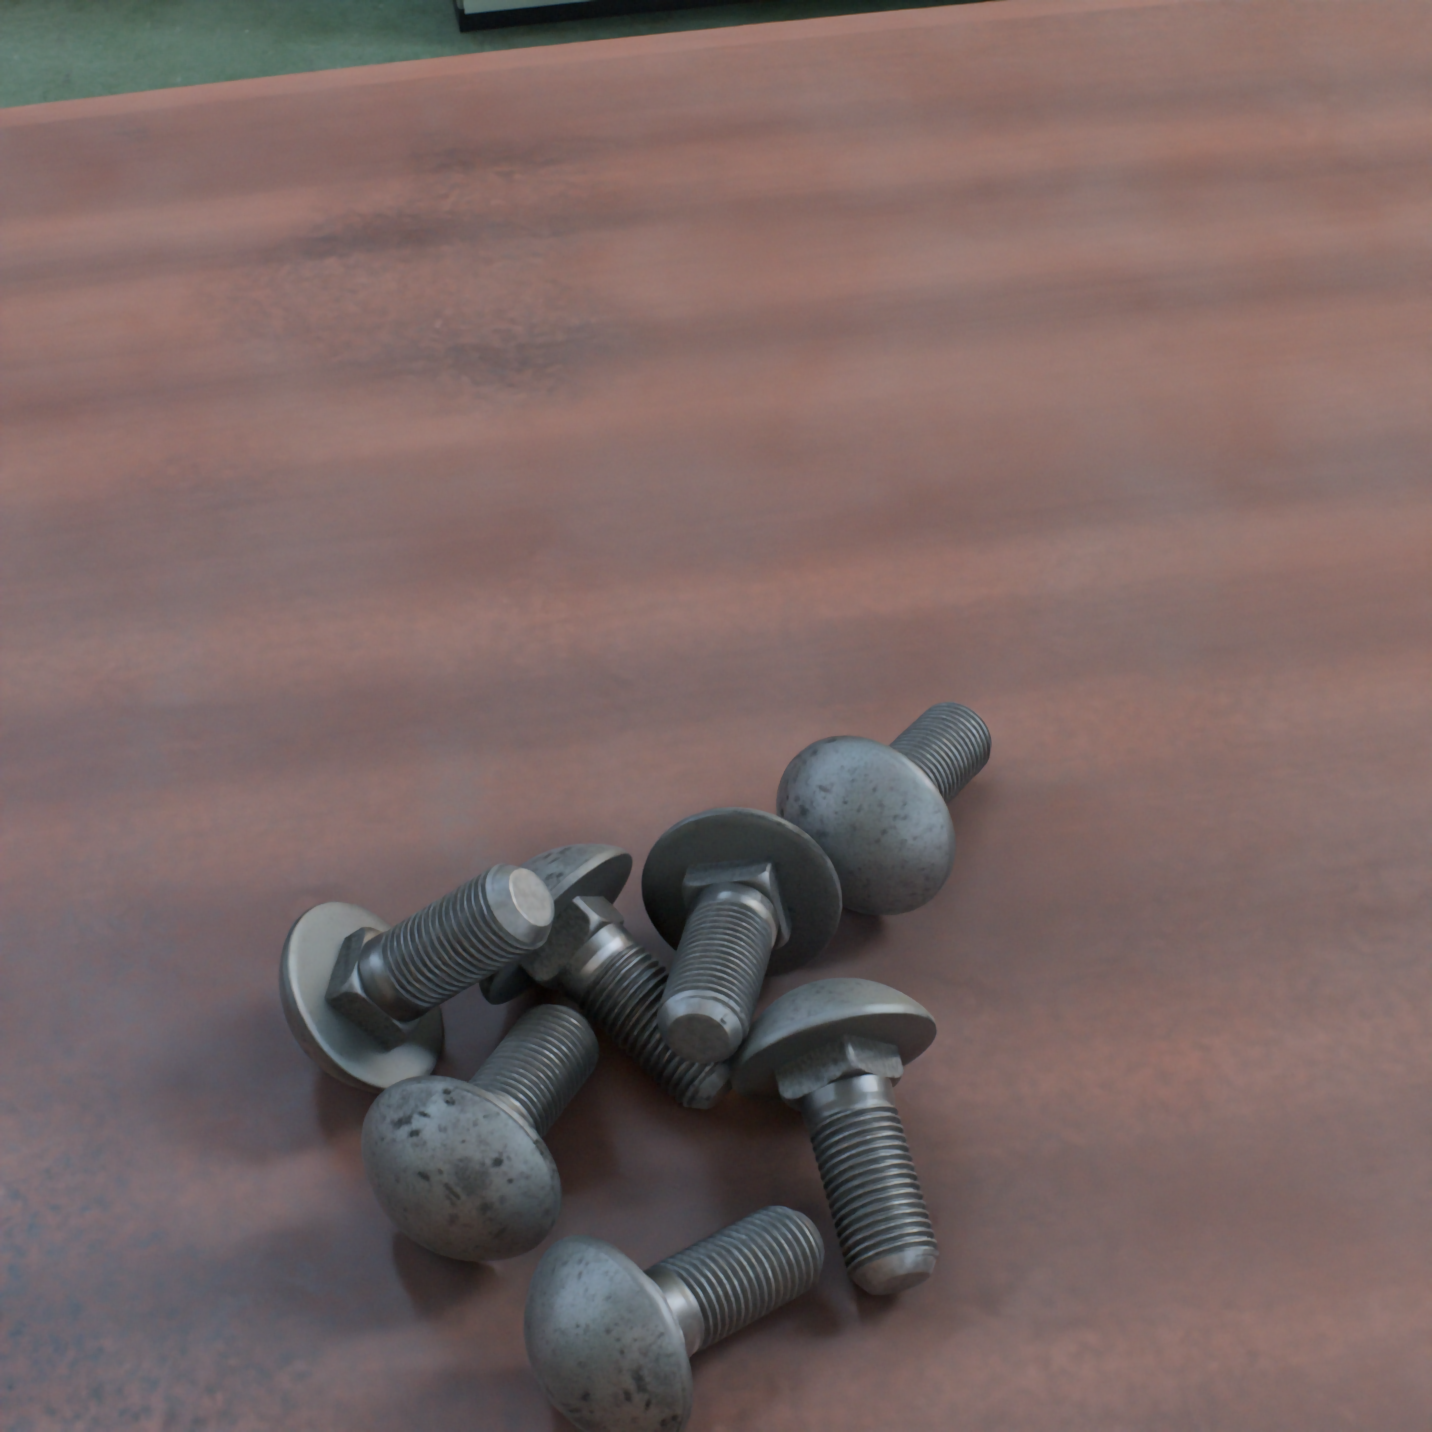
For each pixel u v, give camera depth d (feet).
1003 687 1.591
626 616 1.627
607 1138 1.374
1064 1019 1.428
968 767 1.504
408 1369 1.282
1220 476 1.719
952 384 1.776
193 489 1.699
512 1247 1.288
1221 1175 1.363
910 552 1.667
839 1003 1.308
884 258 1.866
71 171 1.928
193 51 6.428
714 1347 1.293
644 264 1.858
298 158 1.939
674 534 1.675
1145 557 1.667
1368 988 1.444
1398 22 2.084
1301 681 1.598
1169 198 1.919
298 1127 1.375
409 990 1.340
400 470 1.713
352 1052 1.350
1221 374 1.787
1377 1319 1.306
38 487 1.699
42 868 1.488
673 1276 1.246
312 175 1.925
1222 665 1.605
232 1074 1.397
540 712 1.573
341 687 1.584
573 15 6.509
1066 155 1.953
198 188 1.914
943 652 1.610
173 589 1.638
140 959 1.447
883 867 1.420
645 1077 1.400
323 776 1.537
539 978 1.378
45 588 1.637
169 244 1.870
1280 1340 1.298
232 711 1.570
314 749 1.551
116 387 1.765
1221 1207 1.350
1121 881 1.492
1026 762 1.551
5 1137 1.367
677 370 1.782
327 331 1.806
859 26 2.064
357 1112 1.382
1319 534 1.684
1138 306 1.835
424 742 1.556
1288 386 1.780
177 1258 1.321
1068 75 2.023
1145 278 1.856
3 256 1.860
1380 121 1.991
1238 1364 1.289
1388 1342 1.298
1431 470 1.726
